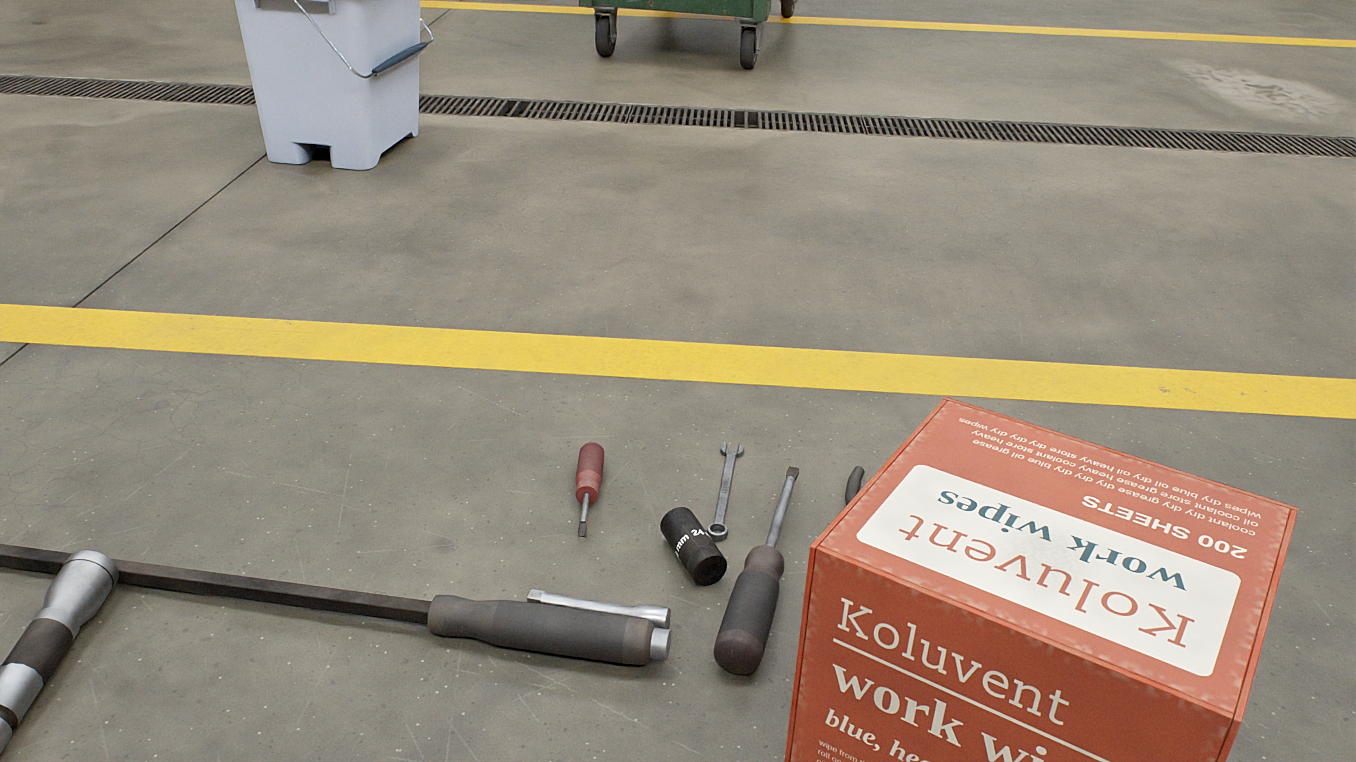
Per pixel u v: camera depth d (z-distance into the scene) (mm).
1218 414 1276
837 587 651
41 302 1443
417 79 2083
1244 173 2084
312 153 1987
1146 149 2203
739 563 1009
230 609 934
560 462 1147
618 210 1809
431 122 2221
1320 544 1061
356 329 1400
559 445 1176
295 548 1009
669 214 1799
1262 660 917
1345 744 838
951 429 772
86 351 1329
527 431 1199
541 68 2647
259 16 1827
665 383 1302
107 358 1315
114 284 1499
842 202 1875
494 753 806
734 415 1242
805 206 1852
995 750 633
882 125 2315
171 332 1378
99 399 1231
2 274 1517
